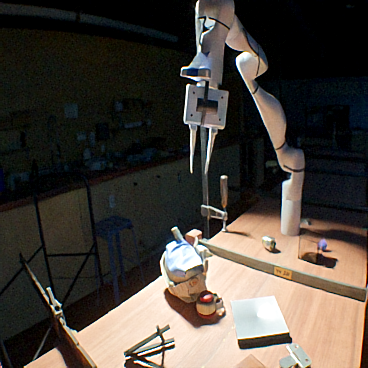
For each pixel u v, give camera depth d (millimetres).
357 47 7770
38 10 2837
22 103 3653
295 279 757
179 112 6914
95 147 4921
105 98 5002
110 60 4994
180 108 6934
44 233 2127
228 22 584
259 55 774
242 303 671
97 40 4685
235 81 6321
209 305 648
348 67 8161
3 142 3456
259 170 6096
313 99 9357
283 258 901
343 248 898
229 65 11709
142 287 2673
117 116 5291
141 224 3128
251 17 7236
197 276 701
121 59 5216
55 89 4111
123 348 565
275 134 958
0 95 3334
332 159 2602
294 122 10090
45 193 2022
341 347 487
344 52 8147
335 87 8658
